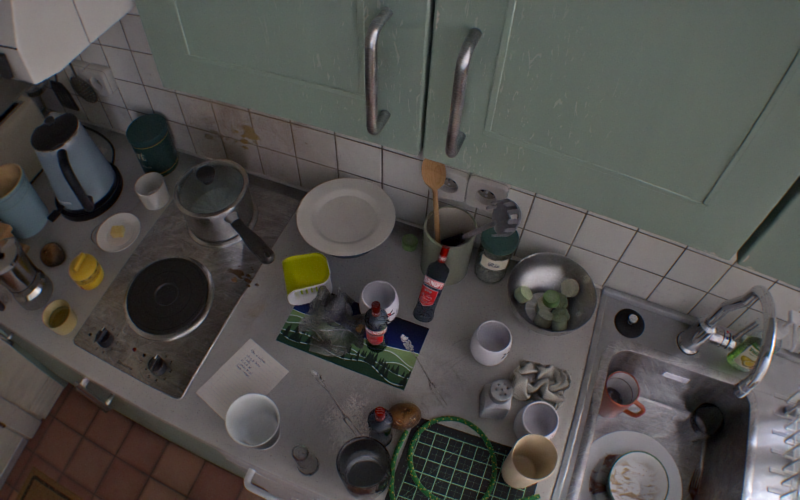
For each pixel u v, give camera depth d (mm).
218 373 961
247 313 1035
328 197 1088
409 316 1046
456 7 377
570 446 909
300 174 1178
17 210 1041
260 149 1158
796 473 795
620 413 1100
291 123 1051
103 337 961
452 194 985
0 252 896
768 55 305
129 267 1076
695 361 1012
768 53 303
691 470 1041
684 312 1057
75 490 1598
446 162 516
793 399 960
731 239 447
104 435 1722
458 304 1065
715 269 924
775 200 393
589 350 1017
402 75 449
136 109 1206
